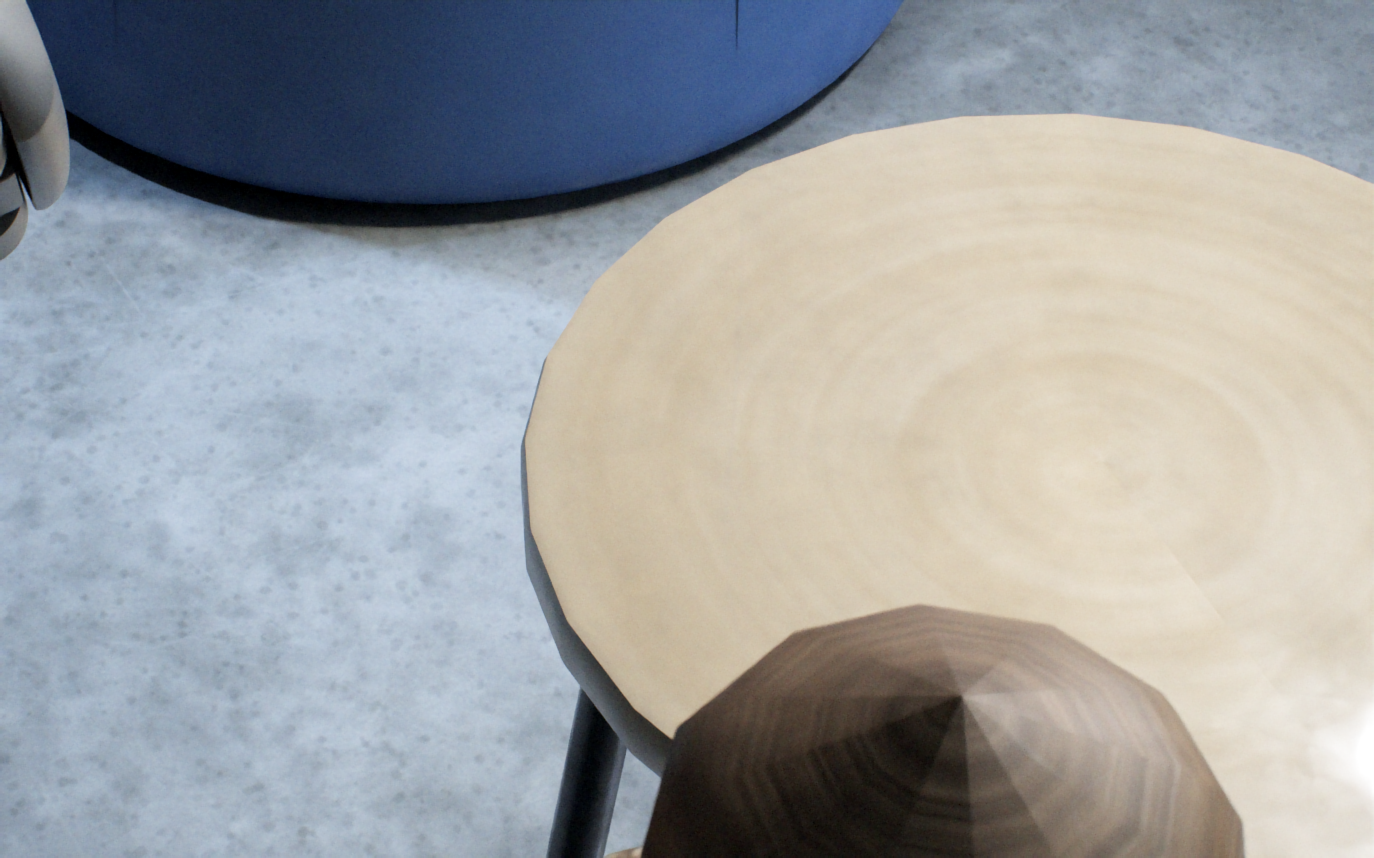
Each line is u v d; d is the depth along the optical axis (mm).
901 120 1758
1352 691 857
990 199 993
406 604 1500
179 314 1634
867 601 875
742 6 1652
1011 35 1813
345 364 1612
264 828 1406
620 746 1052
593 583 877
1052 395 933
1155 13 1831
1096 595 878
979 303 959
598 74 1636
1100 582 882
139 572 1510
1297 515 902
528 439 916
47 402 1587
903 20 1820
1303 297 965
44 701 1453
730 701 230
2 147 524
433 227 1686
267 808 1414
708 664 857
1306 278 971
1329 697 855
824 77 1735
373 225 1686
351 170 1658
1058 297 962
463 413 1590
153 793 1418
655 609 870
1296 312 961
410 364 1613
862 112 1761
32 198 567
